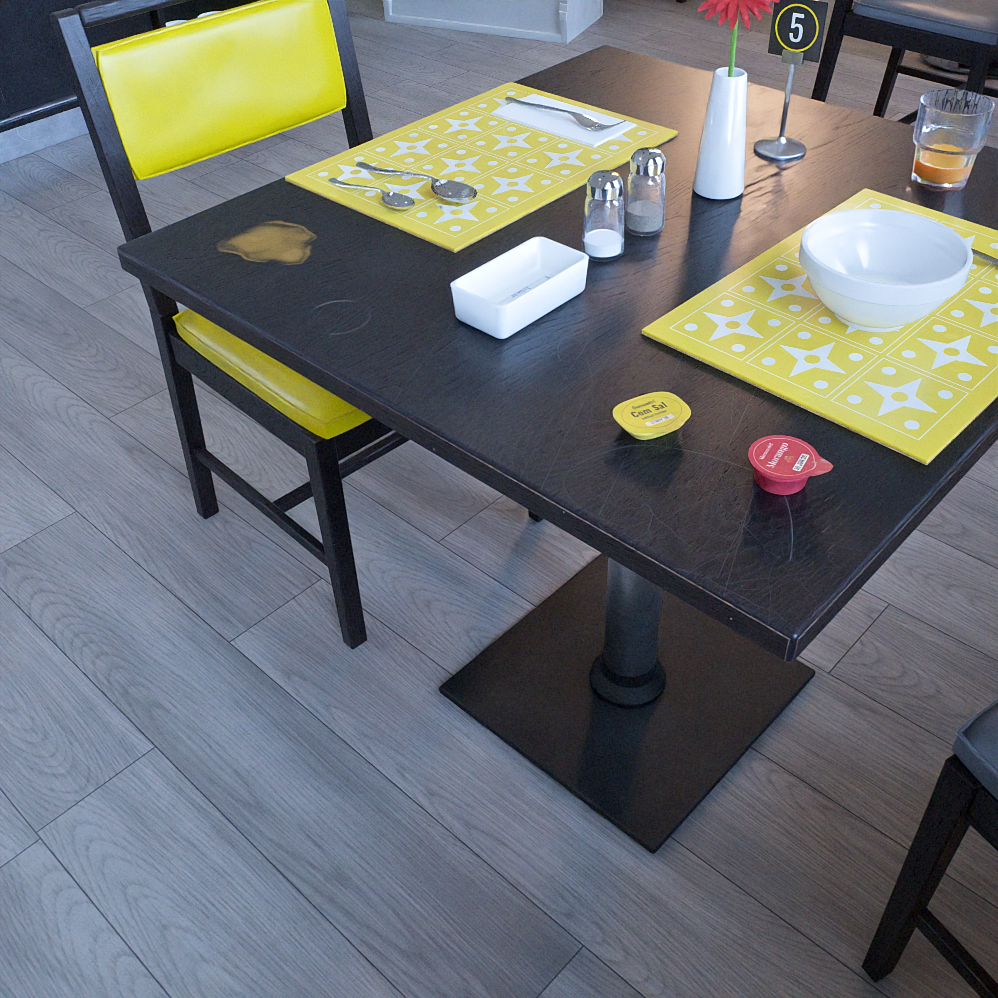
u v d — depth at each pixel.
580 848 1.374
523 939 1.283
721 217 1.088
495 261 0.960
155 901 1.335
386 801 1.436
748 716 1.503
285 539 1.840
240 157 3.098
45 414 2.145
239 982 1.253
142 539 1.851
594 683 1.543
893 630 1.640
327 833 1.402
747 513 0.744
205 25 1.458
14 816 1.434
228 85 1.508
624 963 1.257
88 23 1.361
